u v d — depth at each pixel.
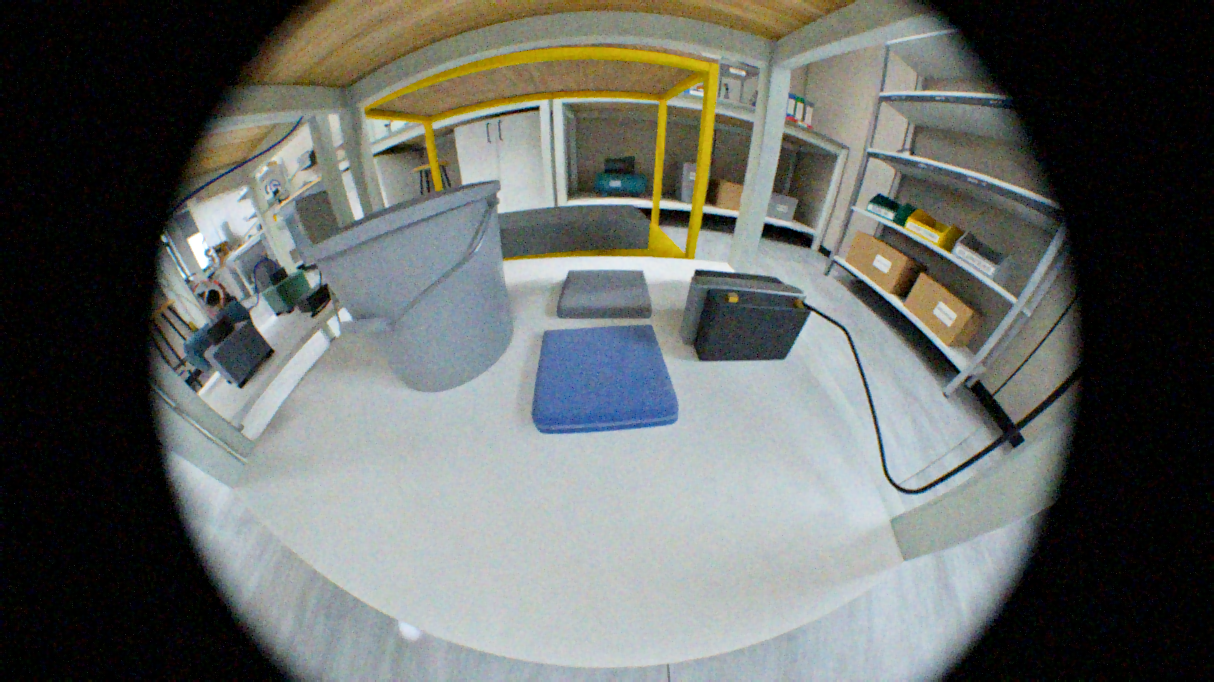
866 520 0.146
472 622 0.104
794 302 0.275
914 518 0.109
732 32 0.214
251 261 1.346
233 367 0.149
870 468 0.202
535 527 0.173
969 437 0.313
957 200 0.411
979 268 0.299
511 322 0.361
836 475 0.192
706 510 0.186
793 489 0.190
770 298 0.283
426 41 0.181
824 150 1.185
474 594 0.122
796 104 1.065
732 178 1.836
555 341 0.329
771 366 0.322
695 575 0.144
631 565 0.153
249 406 0.160
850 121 0.886
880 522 0.139
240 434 0.131
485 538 0.160
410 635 0.148
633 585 0.140
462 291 0.225
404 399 0.261
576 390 0.268
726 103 0.965
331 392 0.251
